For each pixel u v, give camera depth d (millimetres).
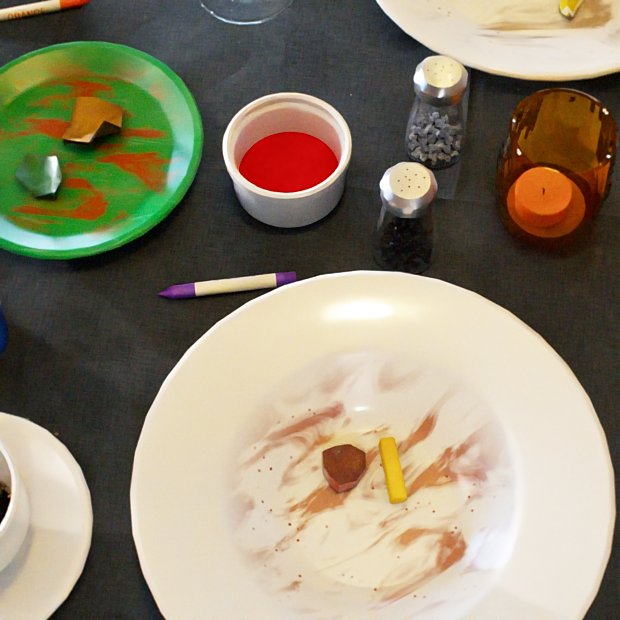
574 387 722
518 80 891
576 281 813
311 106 836
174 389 728
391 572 713
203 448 717
